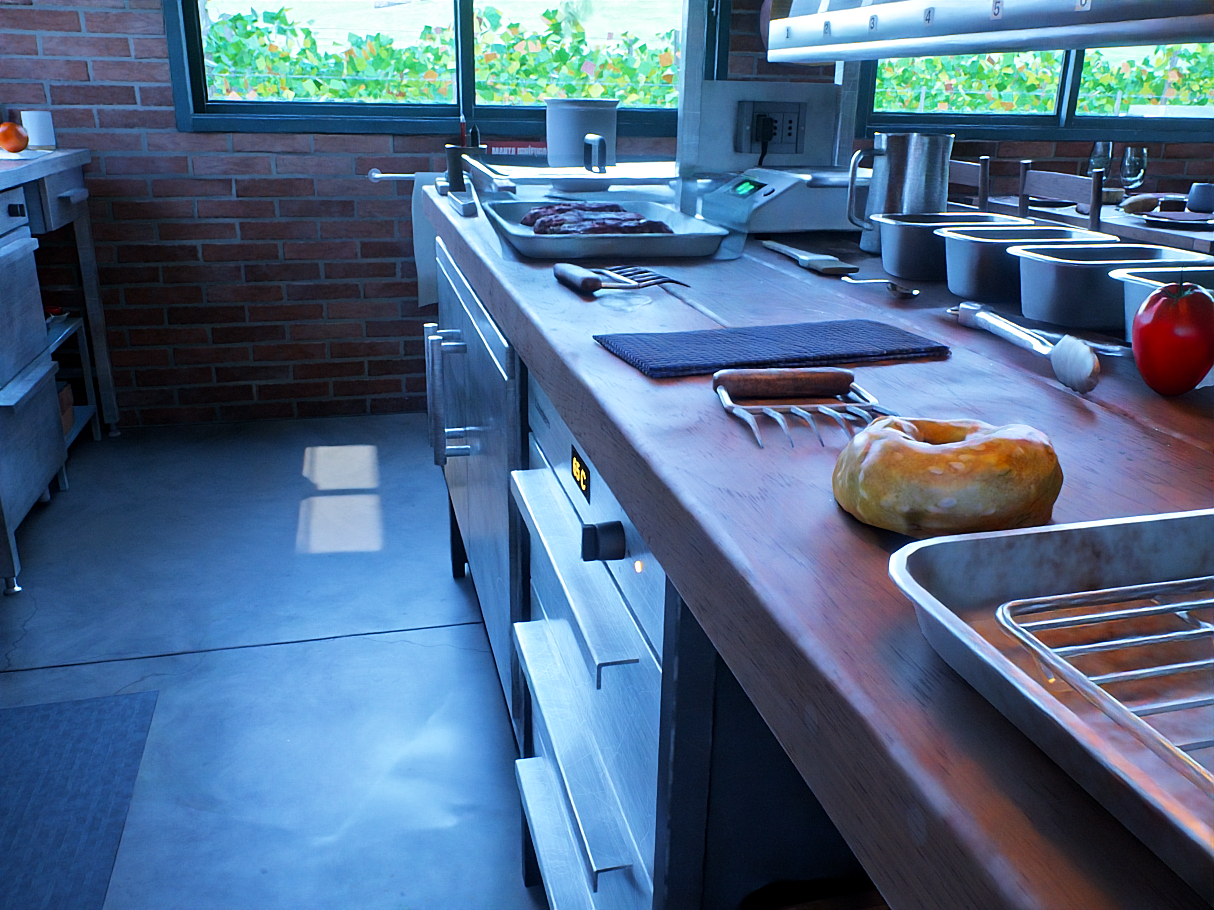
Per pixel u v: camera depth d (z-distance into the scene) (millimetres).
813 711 384
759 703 438
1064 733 288
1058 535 418
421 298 3409
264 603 2292
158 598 2304
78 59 3051
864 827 349
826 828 763
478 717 1893
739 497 527
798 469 568
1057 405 696
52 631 2157
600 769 965
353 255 3429
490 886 1493
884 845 336
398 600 2318
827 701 372
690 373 749
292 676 2012
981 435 506
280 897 1465
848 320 920
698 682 675
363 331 3523
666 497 554
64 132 3104
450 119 3366
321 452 3243
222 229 3303
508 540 1343
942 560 404
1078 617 369
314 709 1907
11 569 2279
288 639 2147
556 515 1058
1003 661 319
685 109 1623
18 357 2464
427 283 3402
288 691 1962
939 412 675
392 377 3600
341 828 1603
